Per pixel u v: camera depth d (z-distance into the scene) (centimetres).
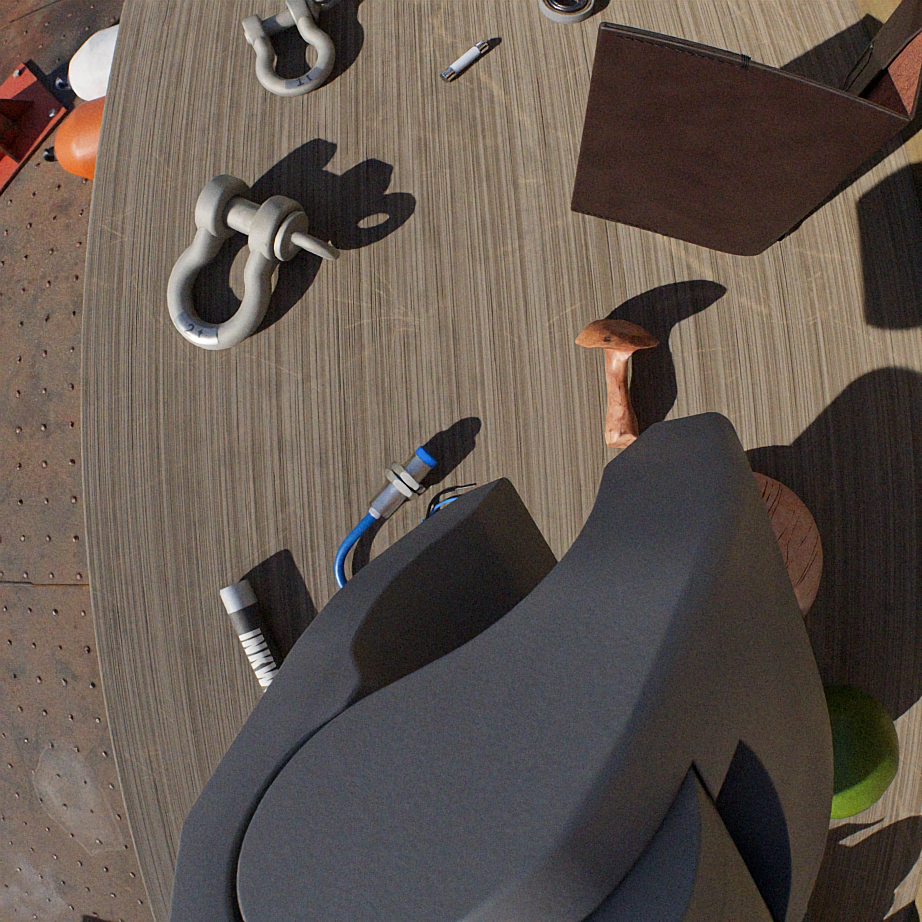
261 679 28.6
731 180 22.3
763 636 7.9
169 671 30.5
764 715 7.7
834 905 27.4
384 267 30.3
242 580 30.4
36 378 118.0
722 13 29.5
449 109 30.4
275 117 31.1
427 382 30.0
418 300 30.2
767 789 7.9
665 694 5.9
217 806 7.7
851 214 28.7
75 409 117.0
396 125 30.6
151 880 30.3
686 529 7.9
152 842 30.4
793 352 28.8
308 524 30.2
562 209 29.8
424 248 30.2
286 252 28.8
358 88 30.8
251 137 31.1
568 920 5.0
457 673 7.9
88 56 101.4
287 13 29.6
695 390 29.1
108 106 32.0
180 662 30.5
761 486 27.1
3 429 118.3
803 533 26.7
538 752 6.0
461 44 30.5
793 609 9.9
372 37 30.9
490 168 30.1
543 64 30.1
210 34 31.6
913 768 27.5
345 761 7.4
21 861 115.8
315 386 30.4
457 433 29.8
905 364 28.3
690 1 29.7
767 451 28.8
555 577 8.6
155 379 31.1
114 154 31.8
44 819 115.5
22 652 116.6
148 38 32.0
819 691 10.7
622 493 10.0
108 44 100.7
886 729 22.9
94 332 31.4
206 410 30.8
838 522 28.4
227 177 28.4
